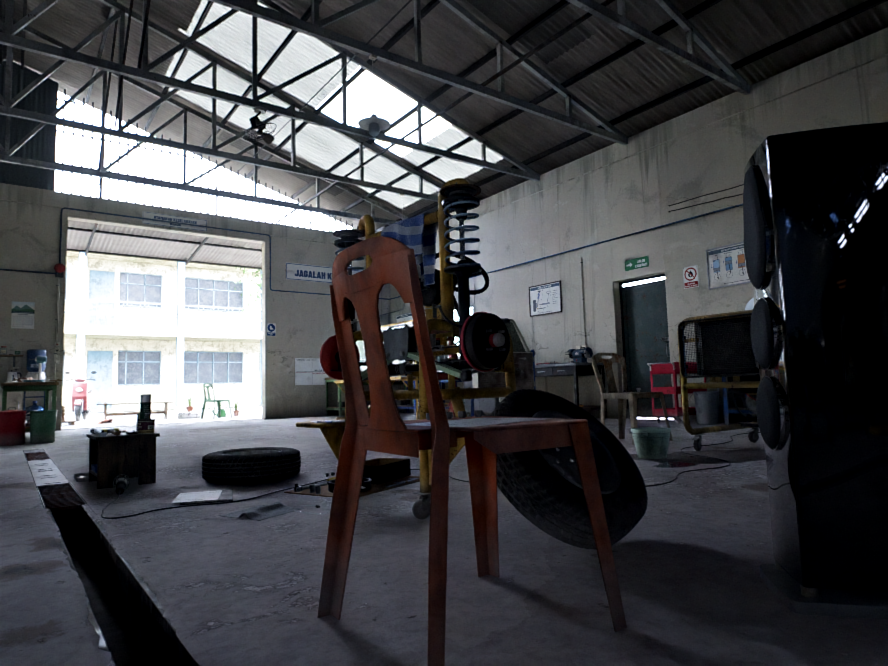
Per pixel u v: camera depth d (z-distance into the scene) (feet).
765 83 24.375
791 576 4.609
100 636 4.306
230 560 6.148
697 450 14.577
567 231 32.812
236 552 6.455
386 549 6.400
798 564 4.461
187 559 6.233
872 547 4.280
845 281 4.463
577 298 32.080
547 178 34.172
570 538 5.942
